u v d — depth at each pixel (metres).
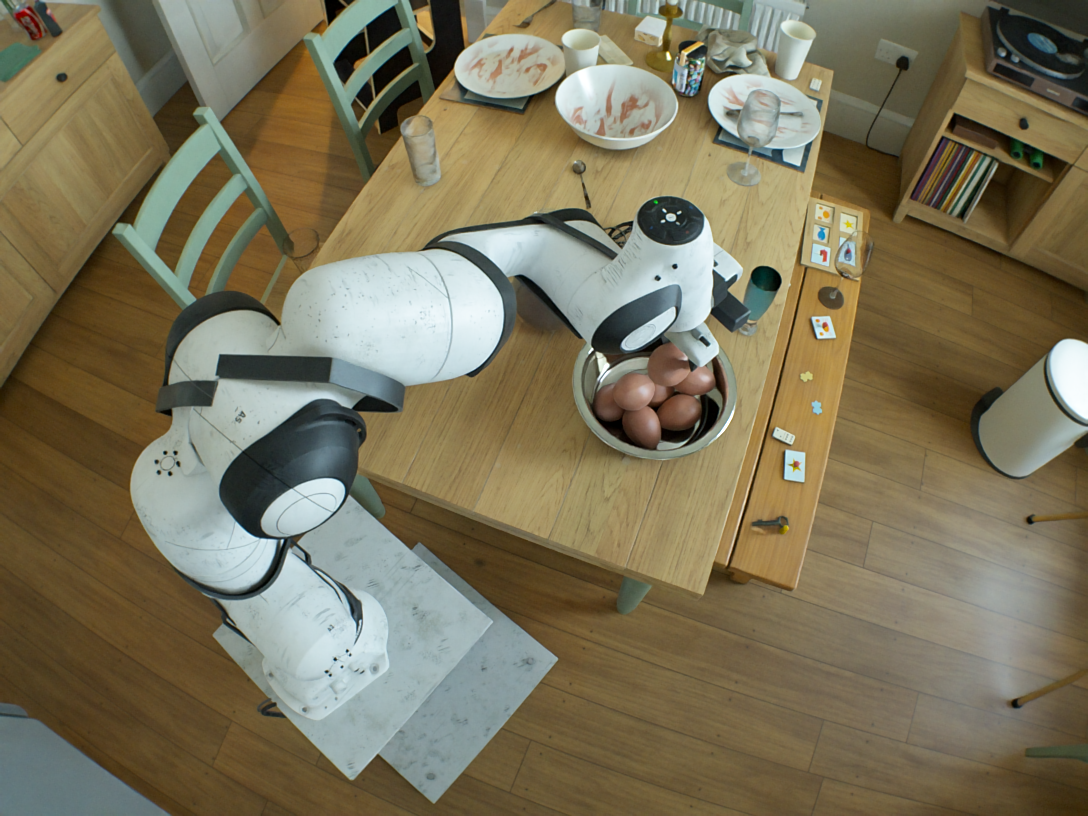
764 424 1.496
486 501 1.109
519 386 1.199
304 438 0.464
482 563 1.830
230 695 1.669
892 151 2.491
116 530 1.867
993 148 1.902
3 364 1.983
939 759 1.560
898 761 1.568
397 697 1.018
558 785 1.581
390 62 2.299
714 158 1.438
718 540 1.076
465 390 1.197
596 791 1.573
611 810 1.551
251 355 0.478
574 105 1.445
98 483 1.933
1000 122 1.768
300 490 0.464
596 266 0.713
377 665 1.032
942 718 1.609
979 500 1.876
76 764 1.400
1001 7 1.718
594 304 0.705
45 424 2.025
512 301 0.586
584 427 1.164
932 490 1.895
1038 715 1.587
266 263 2.283
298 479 0.459
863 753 1.584
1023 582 1.759
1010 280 2.237
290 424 0.463
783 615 1.754
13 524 1.868
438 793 1.561
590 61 1.448
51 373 2.113
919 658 1.685
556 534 1.085
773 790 1.557
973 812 1.488
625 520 1.093
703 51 1.417
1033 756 1.511
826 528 1.855
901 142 2.434
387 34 2.192
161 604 1.773
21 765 1.207
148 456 0.513
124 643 1.719
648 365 0.982
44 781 1.201
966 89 1.734
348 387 0.479
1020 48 1.592
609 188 1.397
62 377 2.105
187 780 1.562
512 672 1.694
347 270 0.491
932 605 1.747
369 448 1.151
